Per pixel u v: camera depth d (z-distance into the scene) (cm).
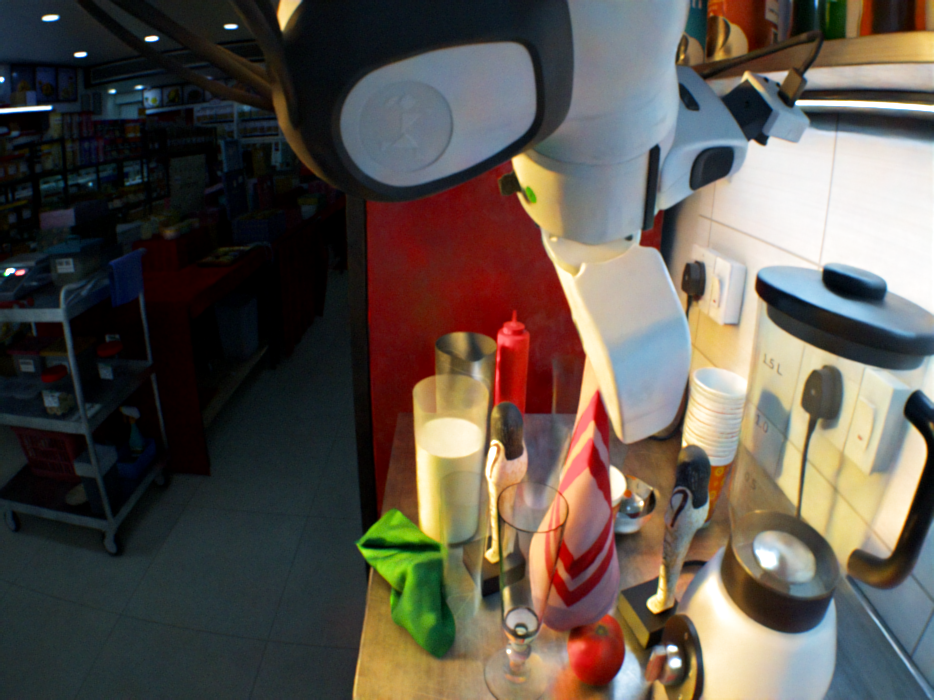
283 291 324.5
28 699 103.4
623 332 25.6
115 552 163.9
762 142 27.5
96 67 668.7
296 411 278.9
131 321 196.1
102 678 119.6
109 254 220.3
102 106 737.1
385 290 100.0
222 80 842.9
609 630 46.2
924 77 23.0
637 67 17.5
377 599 55.7
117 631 136.2
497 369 86.4
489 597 57.0
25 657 115.2
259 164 422.1
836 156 50.0
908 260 39.7
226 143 367.6
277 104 16.3
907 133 38.4
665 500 73.8
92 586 149.6
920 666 33.7
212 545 180.3
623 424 27.5
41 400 158.4
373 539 62.2
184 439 211.4
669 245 102.7
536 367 106.7
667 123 20.7
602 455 40.3
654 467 81.7
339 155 16.6
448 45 14.1
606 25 16.0
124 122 361.8
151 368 189.9
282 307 354.5
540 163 22.3
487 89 15.7
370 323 101.8
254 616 154.0
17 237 289.3
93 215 207.2
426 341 103.6
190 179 294.6
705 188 84.2
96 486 157.8
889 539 40.8
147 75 685.8
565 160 21.3
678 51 65.1
